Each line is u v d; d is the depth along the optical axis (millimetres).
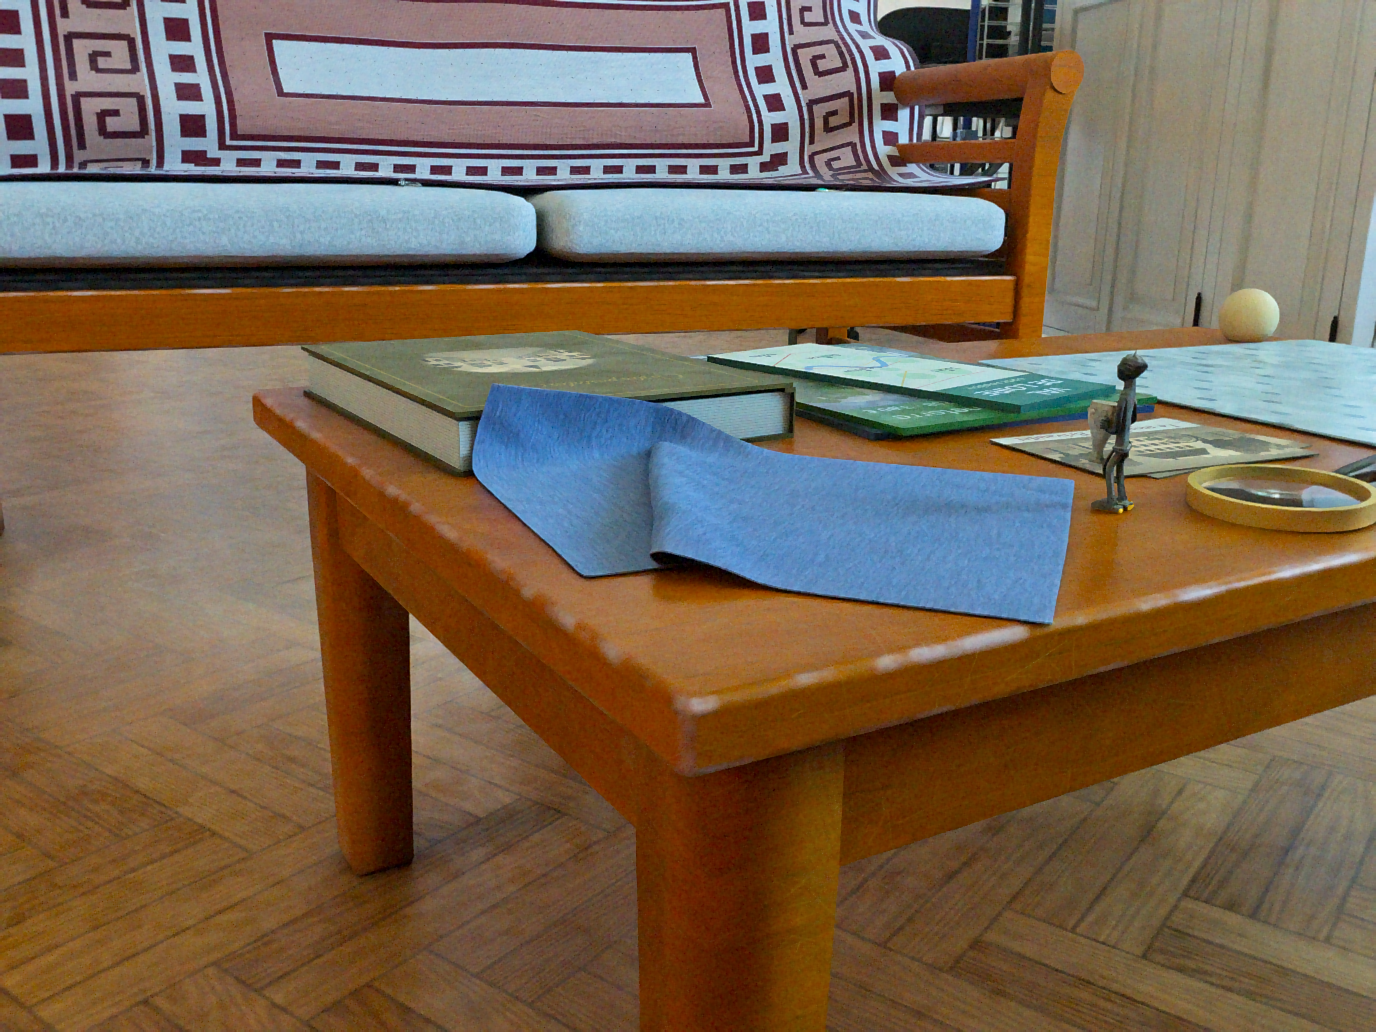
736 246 1341
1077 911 801
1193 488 531
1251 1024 696
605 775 451
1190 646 432
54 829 878
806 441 654
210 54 1423
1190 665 485
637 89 1607
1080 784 468
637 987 718
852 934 772
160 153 1392
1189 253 2412
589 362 711
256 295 1169
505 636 525
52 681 1130
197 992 707
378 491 555
